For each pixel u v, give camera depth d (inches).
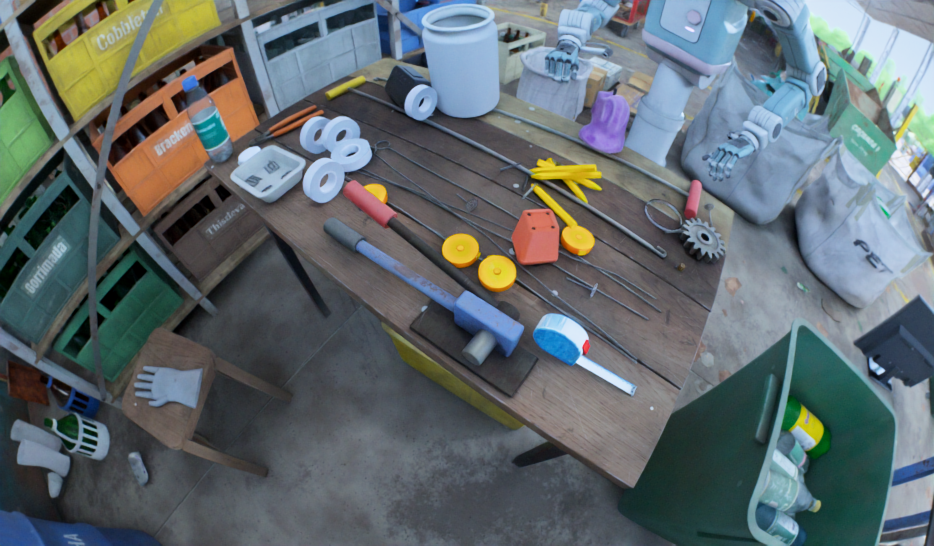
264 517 35.03
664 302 18.62
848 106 69.68
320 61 41.53
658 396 15.80
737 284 56.18
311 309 50.92
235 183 22.91
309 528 35.11
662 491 29.04
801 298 55.46
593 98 71.89
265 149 22.85
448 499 38.42
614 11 22.79
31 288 19.25
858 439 20.55
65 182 19.66
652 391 15.94
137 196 29.77
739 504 16.46
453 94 24.54
